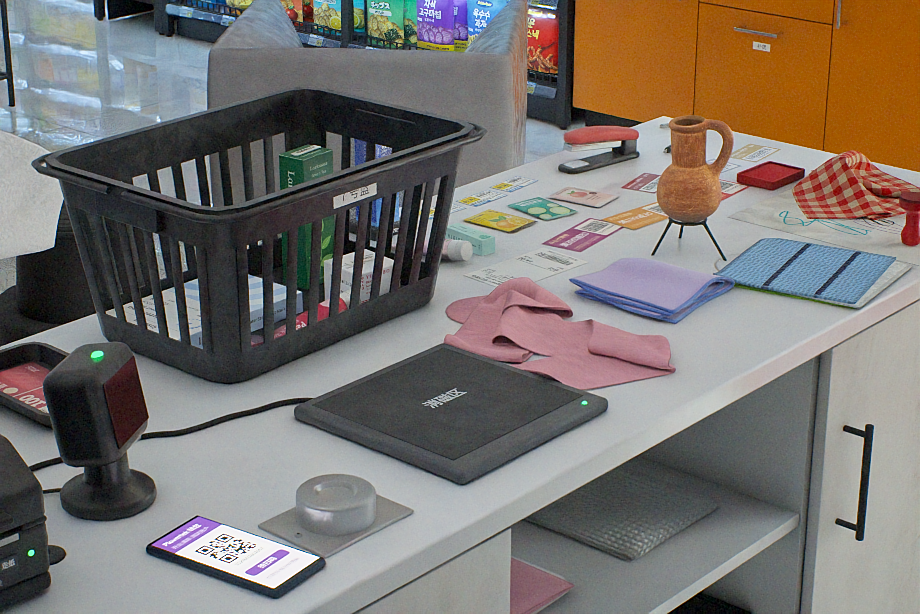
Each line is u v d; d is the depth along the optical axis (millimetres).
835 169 2684
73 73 6941
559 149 6043
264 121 2363
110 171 2187
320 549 1718
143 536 1748
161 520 1778
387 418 1952
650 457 2488
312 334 2139
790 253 2447
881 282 2358
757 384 2133
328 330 2159
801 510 2346
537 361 2130
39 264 4030
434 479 1859
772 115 5707
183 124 2263
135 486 1801
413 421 1946
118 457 1756
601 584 2184
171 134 2251
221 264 1988
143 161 2223
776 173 2763
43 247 3717
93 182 2041
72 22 7719
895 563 2554
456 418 1953
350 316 2182
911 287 2373
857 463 2389
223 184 2323
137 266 4103
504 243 2509
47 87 6754
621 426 1974
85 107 6504
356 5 6924
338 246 2116
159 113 6434
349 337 2201
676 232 2551
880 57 5408
